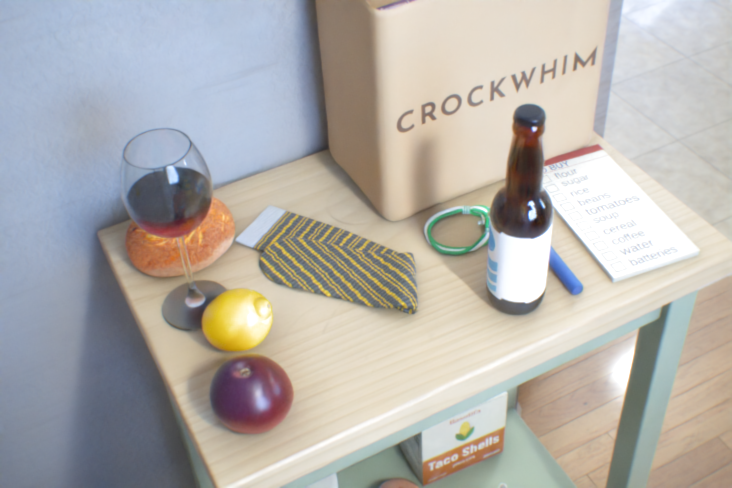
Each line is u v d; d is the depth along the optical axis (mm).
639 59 2852
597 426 1870
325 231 1050
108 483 1366
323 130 1167
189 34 1000
